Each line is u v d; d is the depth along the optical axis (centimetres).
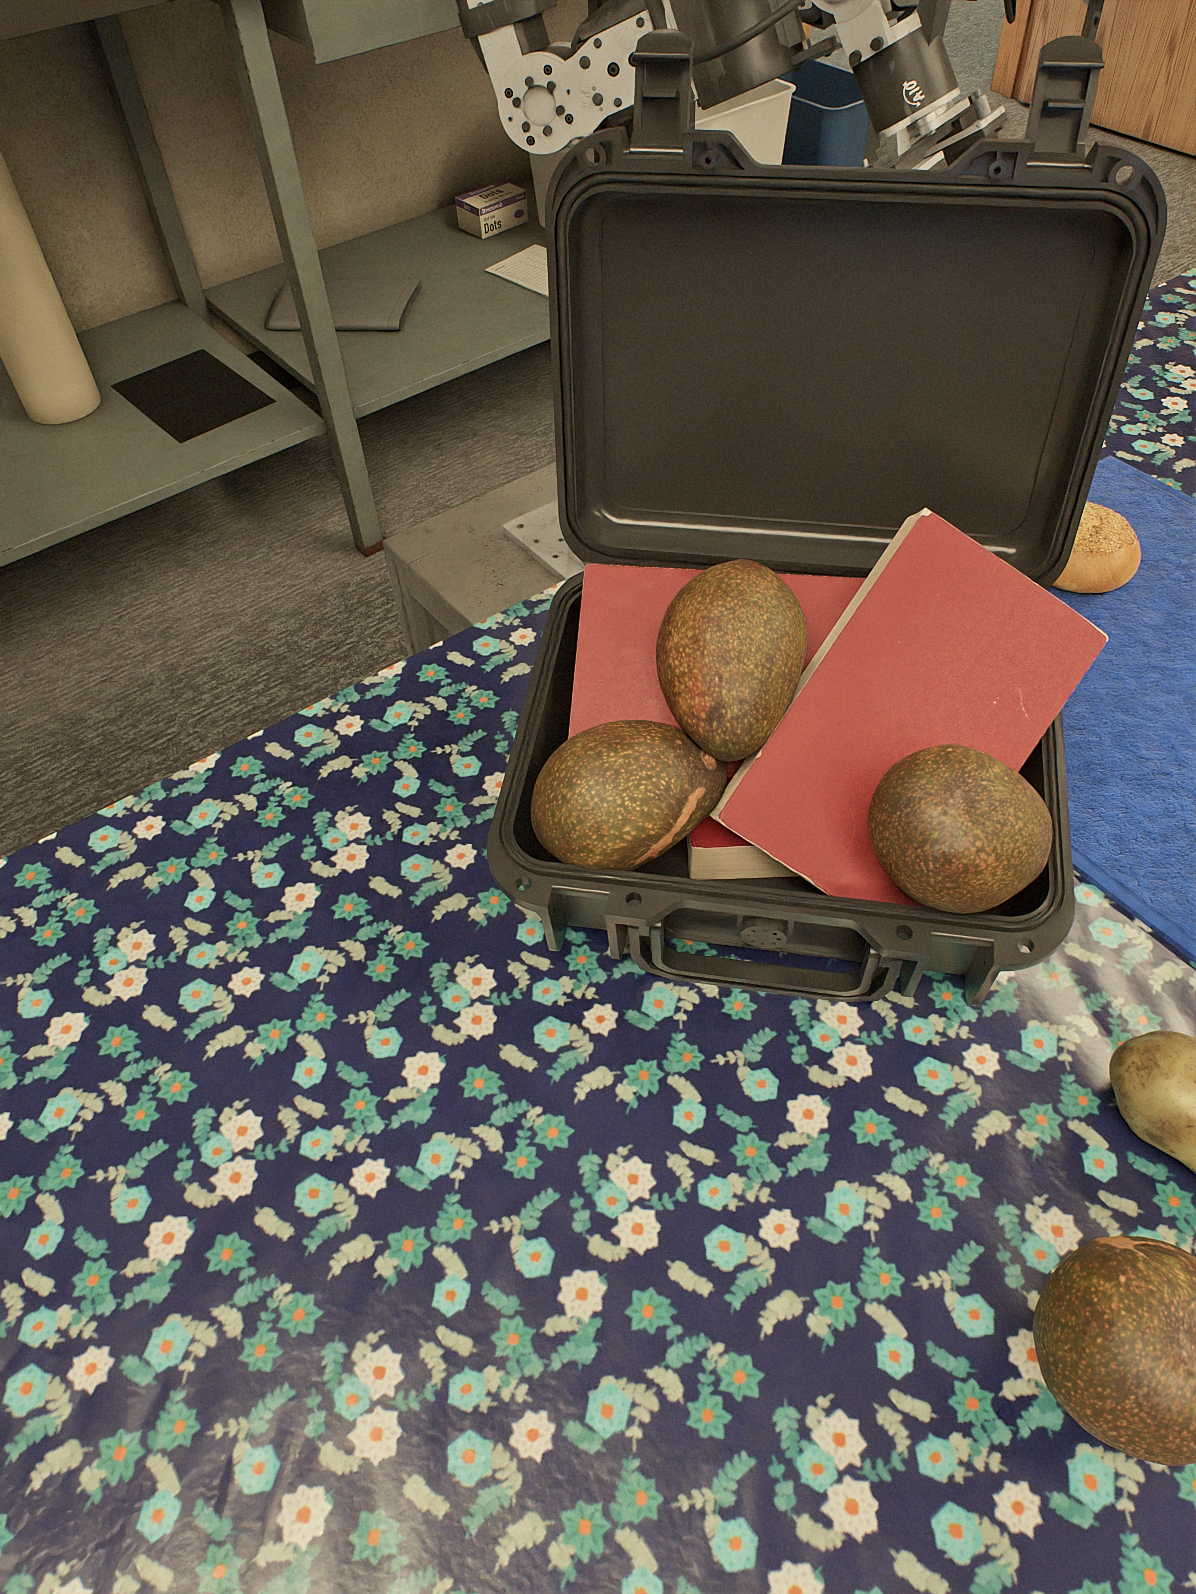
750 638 51.0
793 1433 43.0
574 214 51.8
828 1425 43.2
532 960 57.2
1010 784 46.9
